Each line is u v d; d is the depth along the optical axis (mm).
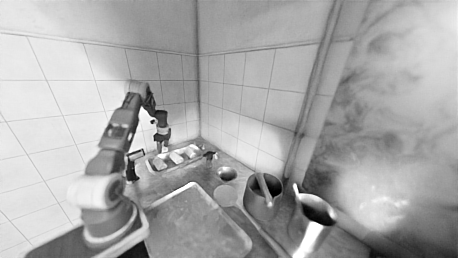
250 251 422
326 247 439
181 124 1016
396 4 302
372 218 420
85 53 597
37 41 511
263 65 578
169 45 798
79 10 552
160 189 628
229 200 584
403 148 342
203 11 786
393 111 340
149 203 560
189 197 591
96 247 338
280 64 525
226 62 735
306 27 442
